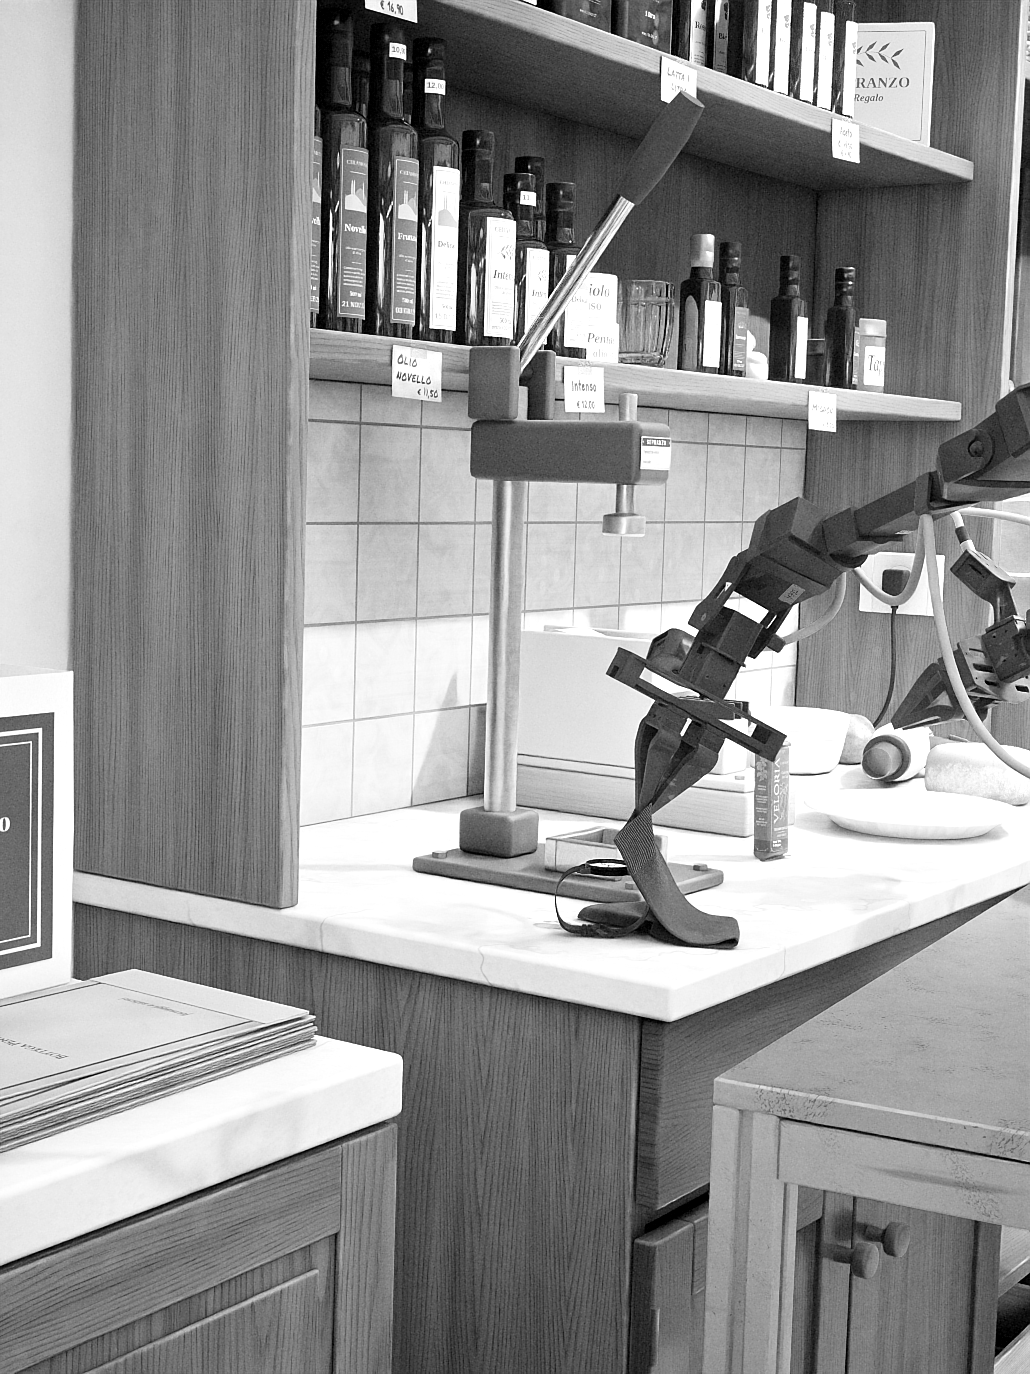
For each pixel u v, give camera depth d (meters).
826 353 2.650
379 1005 1.682
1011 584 1.900
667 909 1.641
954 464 1.401
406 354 1.818
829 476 2.943
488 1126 1.626
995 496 1.454
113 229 1.782
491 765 1.918
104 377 1.799
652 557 2.642
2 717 1.385
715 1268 1.194
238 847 1.744
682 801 2.174
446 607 2.292
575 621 2.507
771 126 2.408
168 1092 1.207
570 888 1.803
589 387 2.060
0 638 1.789
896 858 2.046
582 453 1.821
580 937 1.653
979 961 1.498
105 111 1.778
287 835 1.720
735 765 2.199
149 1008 1.308
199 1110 1.181
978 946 1.547
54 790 1.429
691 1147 1.581
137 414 1.779
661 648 1.734
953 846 2.124
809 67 2.461
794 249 2.887
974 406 2.813
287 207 1.669
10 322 1.770
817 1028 1.300
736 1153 1.184
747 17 2.360
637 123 2.415
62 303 1.815
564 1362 1.599
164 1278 1.147
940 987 1.416
